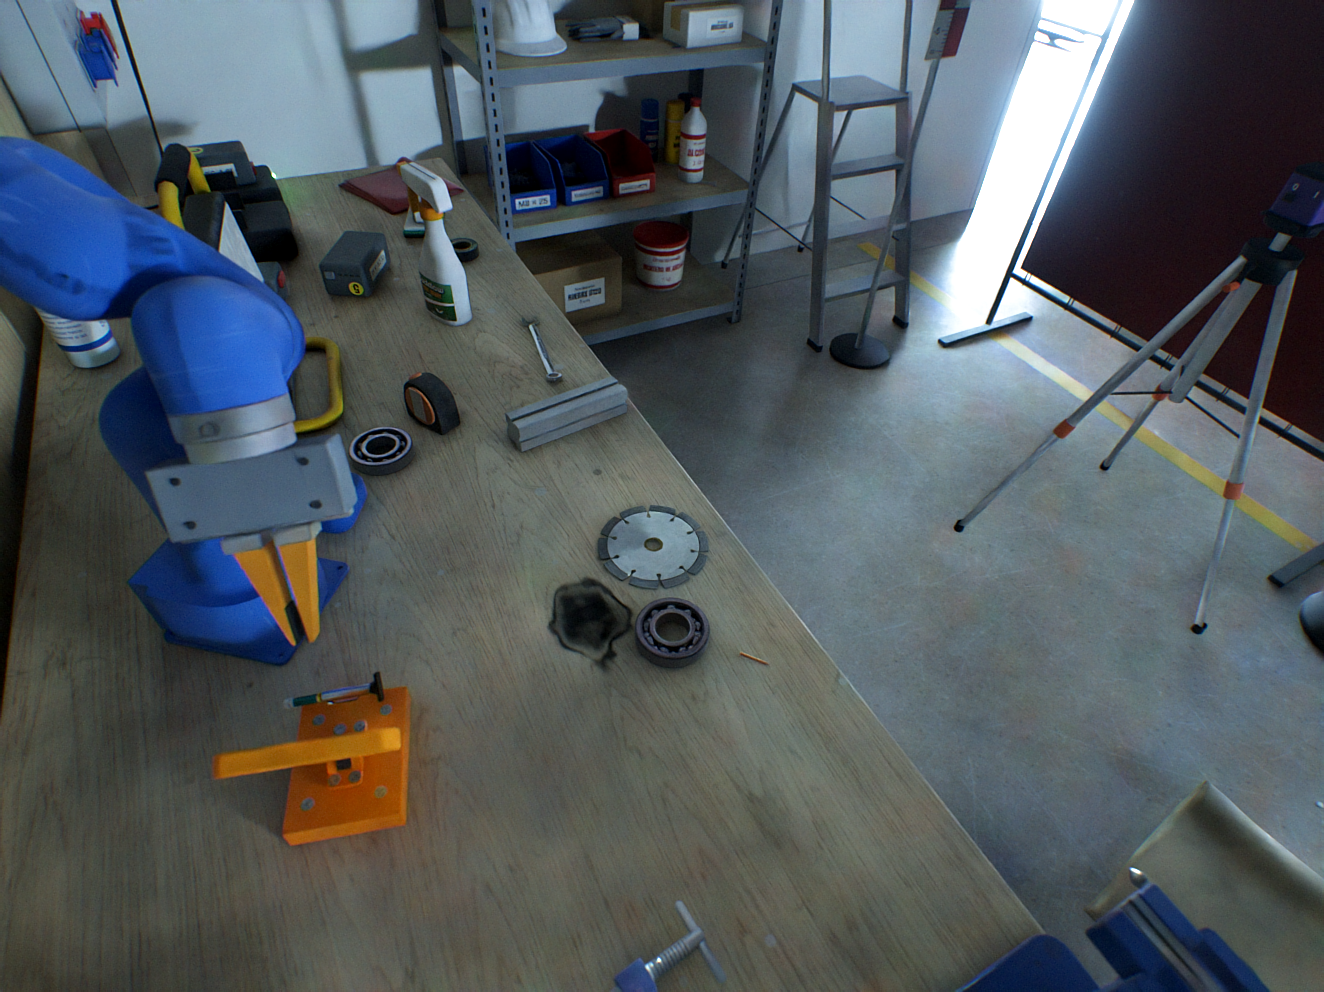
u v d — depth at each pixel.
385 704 0.665
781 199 3.151
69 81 1.423
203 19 1.912
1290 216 1.431
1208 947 0.462
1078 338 2.899
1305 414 2.041
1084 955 1.347
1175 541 2.122
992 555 2.049
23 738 0.648
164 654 0.715
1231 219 2.054
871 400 2.540
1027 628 1.874
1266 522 2.197
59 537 0.812
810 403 2.511
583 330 2.584
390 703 0.666
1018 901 0.593
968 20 3.010
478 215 1.438
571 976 0.541
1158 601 1.959
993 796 1.555
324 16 2.024
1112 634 1.874
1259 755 1.651
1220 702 1.745
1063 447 2.407
